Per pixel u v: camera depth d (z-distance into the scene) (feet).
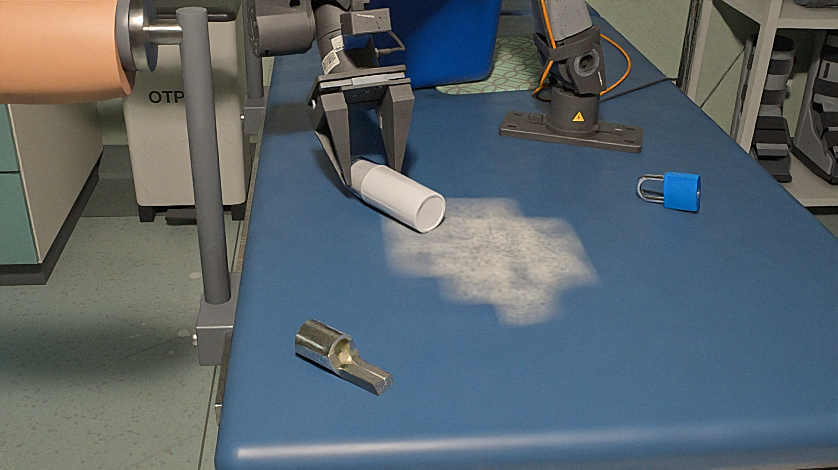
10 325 6.279
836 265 2.936
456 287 2.741
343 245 2.952
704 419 2.223
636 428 2.193
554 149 3.737
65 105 7.155
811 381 2.369
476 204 3.253
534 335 2.525
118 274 6.943
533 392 2.297
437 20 4.128
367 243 2.969
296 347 2.356
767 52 7.087
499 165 3.572
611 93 4.399
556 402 2.264
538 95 4.028
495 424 2.182
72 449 5.187
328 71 3.136
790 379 2.375
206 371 5.896
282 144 3.693
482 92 4.340
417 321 2.570
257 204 3.223
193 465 5.112
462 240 3.008
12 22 2.403
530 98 4.292
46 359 5.945
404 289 2.721
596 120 3.813
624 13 8.236
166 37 2.557
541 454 2.151
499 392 2.293
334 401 2.240
